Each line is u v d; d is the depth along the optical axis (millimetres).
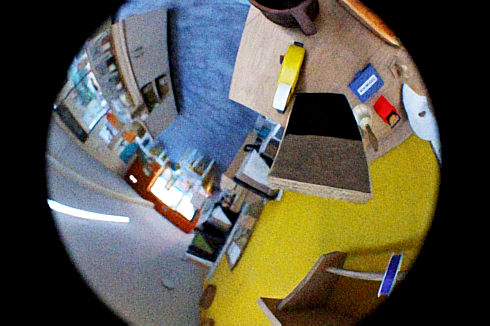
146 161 6325
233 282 722
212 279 1212
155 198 5679
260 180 1038
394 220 113
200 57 1090
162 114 1765
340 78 211
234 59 1013
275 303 158
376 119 214
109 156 3835
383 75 105
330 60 188
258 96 405
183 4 400
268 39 218
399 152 156
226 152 2777
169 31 755
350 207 312
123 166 5186
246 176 1339
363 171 115
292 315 101
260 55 272
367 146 302
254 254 792
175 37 848
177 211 6067
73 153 1100
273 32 194
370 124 206
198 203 6268
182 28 727
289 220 678
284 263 455
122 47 408
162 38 741
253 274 601
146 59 796
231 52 947
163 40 780
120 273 568
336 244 279
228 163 3207
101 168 3033
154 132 1798
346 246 234
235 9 491
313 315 86
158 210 5466
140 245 1701
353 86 194
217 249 1936
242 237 1194
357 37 83
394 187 153
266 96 391
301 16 69
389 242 95
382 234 132
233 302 484
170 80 1455
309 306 128
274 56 258
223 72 1202
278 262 499
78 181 912
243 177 1326
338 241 279
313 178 148
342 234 281
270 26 180
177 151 4584
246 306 374
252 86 380
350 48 124
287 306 132
